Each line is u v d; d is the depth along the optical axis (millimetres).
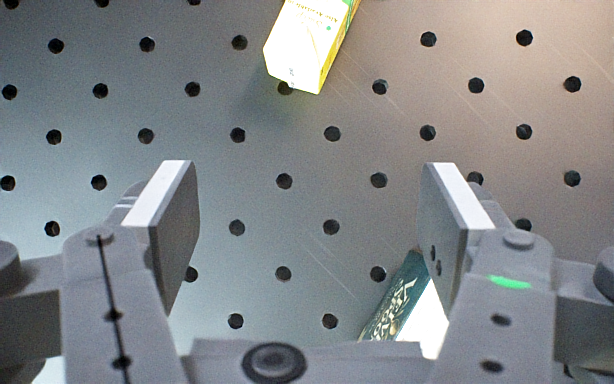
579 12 404
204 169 412
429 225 127
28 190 417
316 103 410
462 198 113
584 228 401
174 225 116
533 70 404
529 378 58
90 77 417
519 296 72
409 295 331
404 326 316
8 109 419
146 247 102
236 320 422
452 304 109
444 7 408
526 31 407
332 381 66
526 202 403
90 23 417
